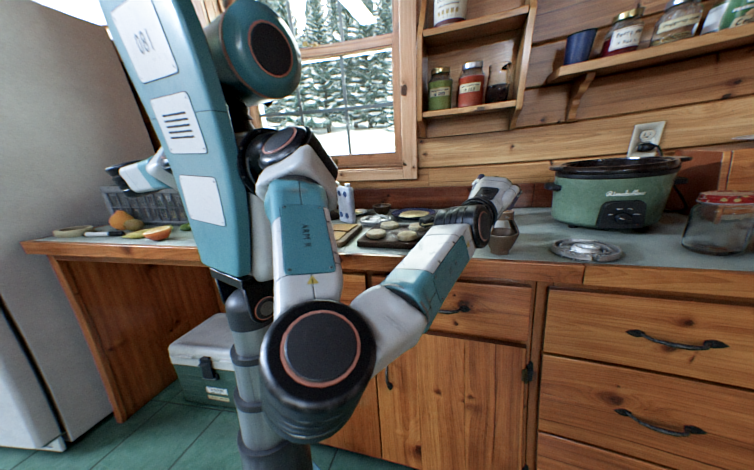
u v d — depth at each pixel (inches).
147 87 22.02
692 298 27.62
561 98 44.97
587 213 35.48
